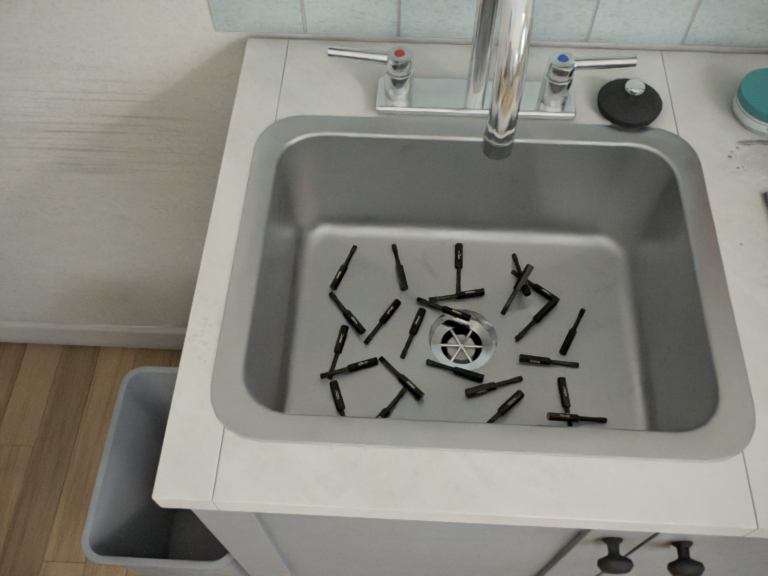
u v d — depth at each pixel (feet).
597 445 2.036
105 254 4.384
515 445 2.038
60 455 5.008
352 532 2.617
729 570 2.852
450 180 2.799
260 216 2.440
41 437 5.074
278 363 2.647
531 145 2.623
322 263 2.974
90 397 5.222
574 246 3.006
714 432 2.054
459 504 1.963
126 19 2.886
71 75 3.156
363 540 2.722
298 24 2.853
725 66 2.796
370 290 2.910
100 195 3.883
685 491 1.978
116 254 4.378
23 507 4.831
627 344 2.768
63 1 2.827
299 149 2.662
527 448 2.033
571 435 2.051
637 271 2.853
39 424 5.121
